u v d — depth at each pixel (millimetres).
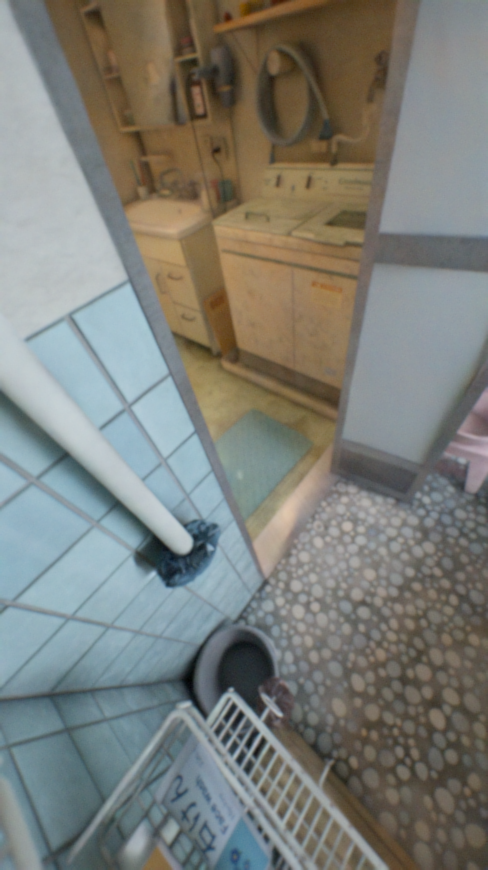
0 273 198
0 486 257
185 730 686
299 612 1104
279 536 1278
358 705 931
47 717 405
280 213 1253
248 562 917
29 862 114
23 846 117
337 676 980
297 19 1089
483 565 1112
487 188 510
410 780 828
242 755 831
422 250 610
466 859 739
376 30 988
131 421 333
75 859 291
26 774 320
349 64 1080
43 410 189
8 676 364
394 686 945
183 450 427
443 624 1024
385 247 639
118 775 420
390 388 907
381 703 926
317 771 808
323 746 889
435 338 734
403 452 1082
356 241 990
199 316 1886
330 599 1114
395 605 1074
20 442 254
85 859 298
